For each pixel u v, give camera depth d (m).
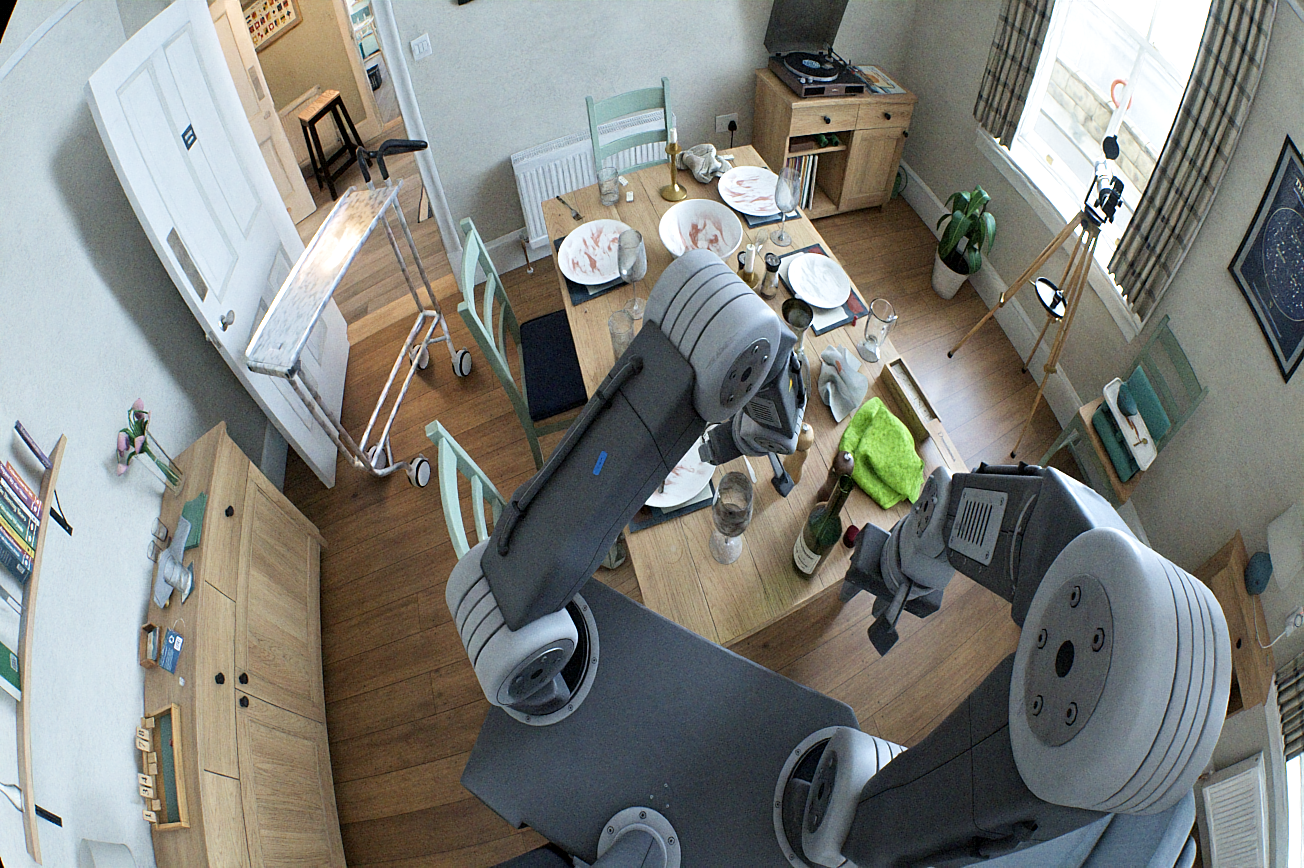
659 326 0.357
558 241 1.493
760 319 0.329
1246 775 0.569
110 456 0.749
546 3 1.656
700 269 0.349
